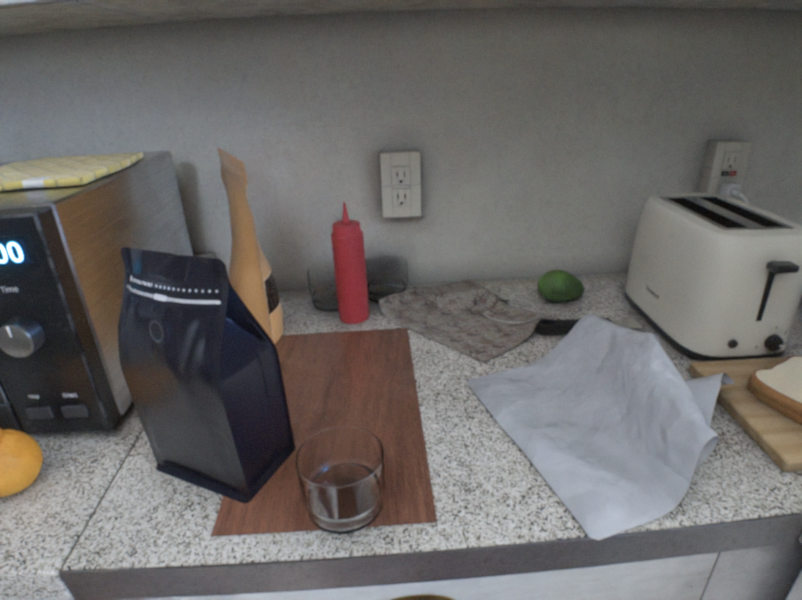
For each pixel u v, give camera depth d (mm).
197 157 880
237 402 480
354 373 718
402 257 984
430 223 958
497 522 477
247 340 493
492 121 883
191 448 508
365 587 498
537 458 543
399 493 513
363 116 867
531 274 1016
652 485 497
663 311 764
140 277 467
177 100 837
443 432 598
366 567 452
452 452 567
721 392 619
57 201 515
